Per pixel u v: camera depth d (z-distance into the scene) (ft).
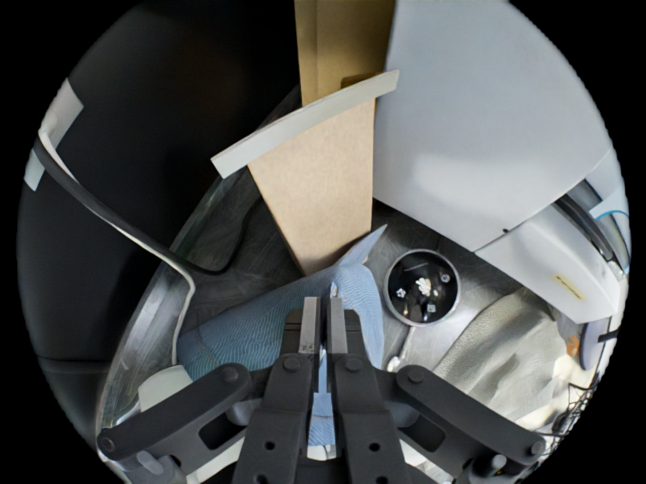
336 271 0.491
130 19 0.356
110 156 0.646
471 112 0.474
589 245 0.614
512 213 0.659
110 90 0.504
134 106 0.631
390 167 0.821
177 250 1.060
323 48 0.699
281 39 1.071
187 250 1.132
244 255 1.157
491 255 0.917
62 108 0.293
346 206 0.689
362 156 0.570
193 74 0.777
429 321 0.993
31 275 0.431
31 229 0.402
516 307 1.054
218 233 1.188
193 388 0.213
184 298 1.104
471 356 0.972
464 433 0.167
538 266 0.773
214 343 0.422
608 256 0.598
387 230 1.181
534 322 0.950
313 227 0.666
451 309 0.995
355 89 0.378
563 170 0.417
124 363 0.947
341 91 0.369
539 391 0.867
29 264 0.414
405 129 0.639
